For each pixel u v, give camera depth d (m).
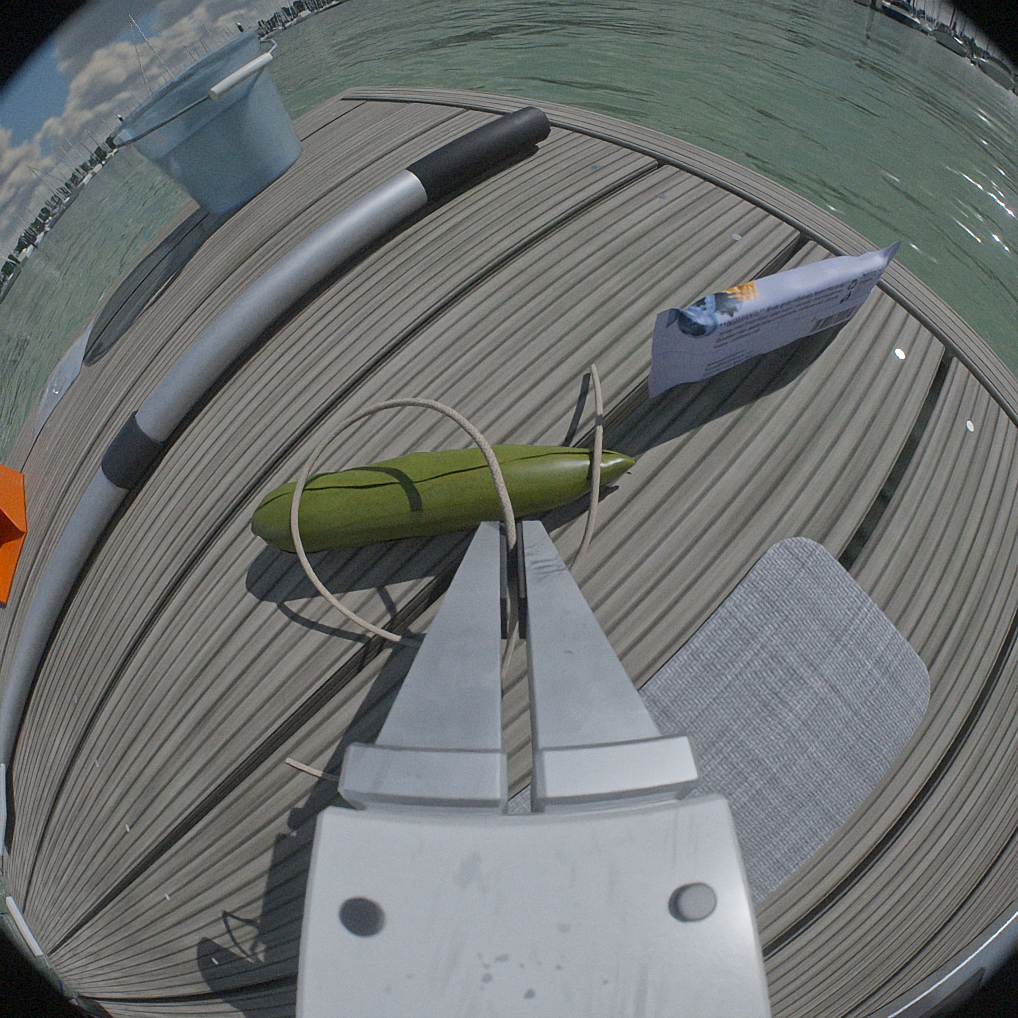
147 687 0.199
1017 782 0.085
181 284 0.331
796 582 0.153
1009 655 0.113
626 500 0.179
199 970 0.126
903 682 0.128
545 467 0.161
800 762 0.131
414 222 0.264
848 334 0.181
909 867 0.096
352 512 0.161
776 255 0.205
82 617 0.230
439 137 0.309
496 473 0.129
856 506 0.158
